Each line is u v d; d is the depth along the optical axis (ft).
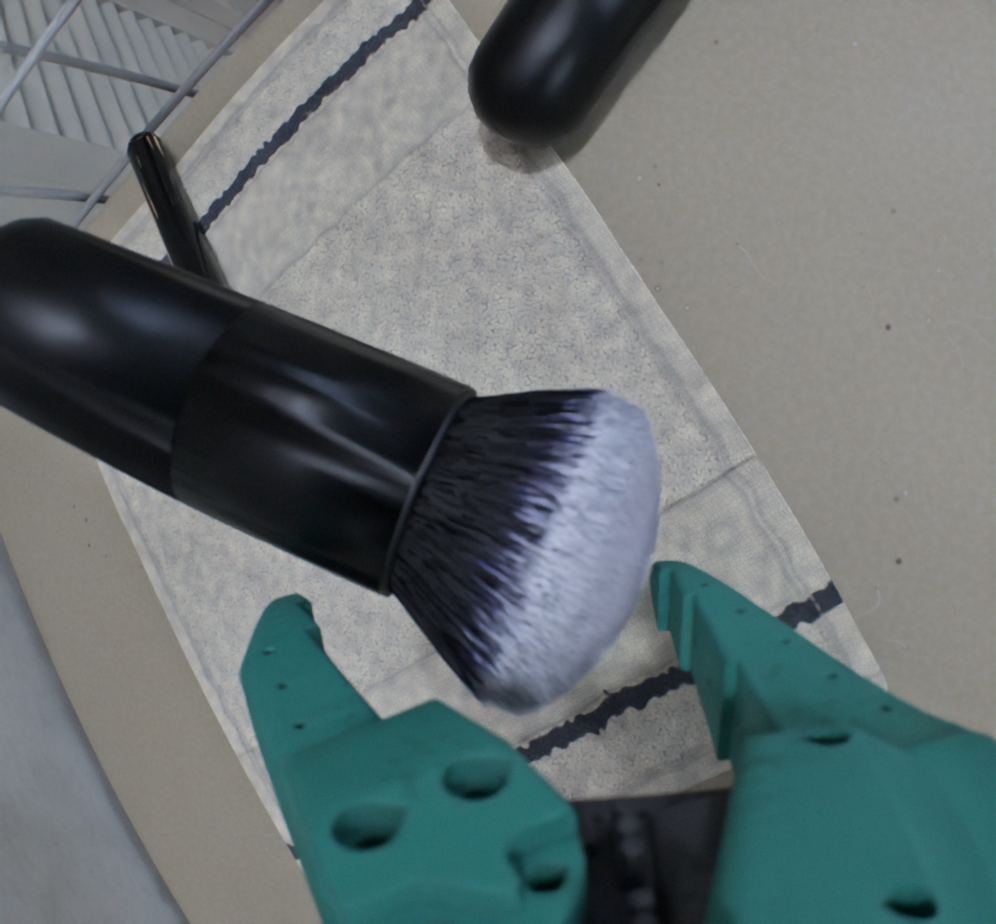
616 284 0.720
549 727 0.772
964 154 0.593
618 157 0.719
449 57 0.777
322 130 0.846
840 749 0.209
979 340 0.601
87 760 1.130
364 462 0.368
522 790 0.203
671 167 0.700
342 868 0.178
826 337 0.655
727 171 0.679
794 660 0.326
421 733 0.236
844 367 0.650
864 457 0.647
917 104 0.605
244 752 0.952
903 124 0.612
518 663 0.349
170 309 0.388
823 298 0.653
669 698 0.723
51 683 1.154
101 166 1.996
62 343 0.378
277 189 0.876
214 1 3.287
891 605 0.643
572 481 0.346
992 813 0.202
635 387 0.719
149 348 0.377
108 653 1.064
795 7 0.640
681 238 0.701
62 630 1.110
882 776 0.201
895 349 0.631
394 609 0.838
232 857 0.992
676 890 0.195
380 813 0.202
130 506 1.004
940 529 0.623
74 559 1.082
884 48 0.612
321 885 0.238
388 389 0.385
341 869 0.178
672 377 0.706
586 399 0.384
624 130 0.715
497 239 0.767
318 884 0.239
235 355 0.379
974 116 0.586
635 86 0.708
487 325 0.777
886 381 0.636
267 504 0.379
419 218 0.801
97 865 1.033
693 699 0.714
